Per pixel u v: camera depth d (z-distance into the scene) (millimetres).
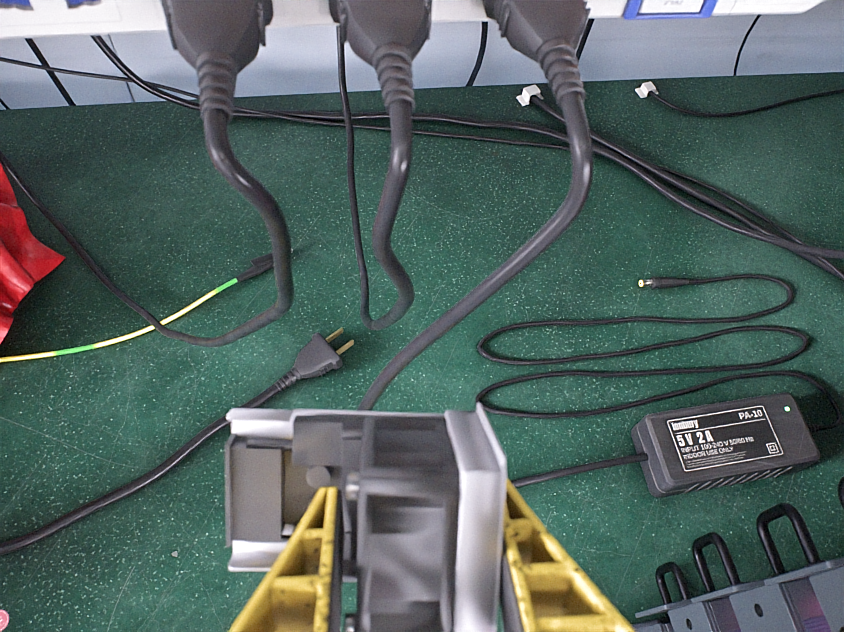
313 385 492
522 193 594
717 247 582
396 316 260
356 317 522
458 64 693
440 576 141
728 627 331
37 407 468
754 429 467
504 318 532
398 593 141
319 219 564
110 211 552
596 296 548
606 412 497
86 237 538
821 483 486
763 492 479
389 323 284
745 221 592
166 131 597
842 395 522
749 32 693
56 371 482
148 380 484
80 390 477
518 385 505
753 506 474
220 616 414
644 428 467
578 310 541
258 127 608
